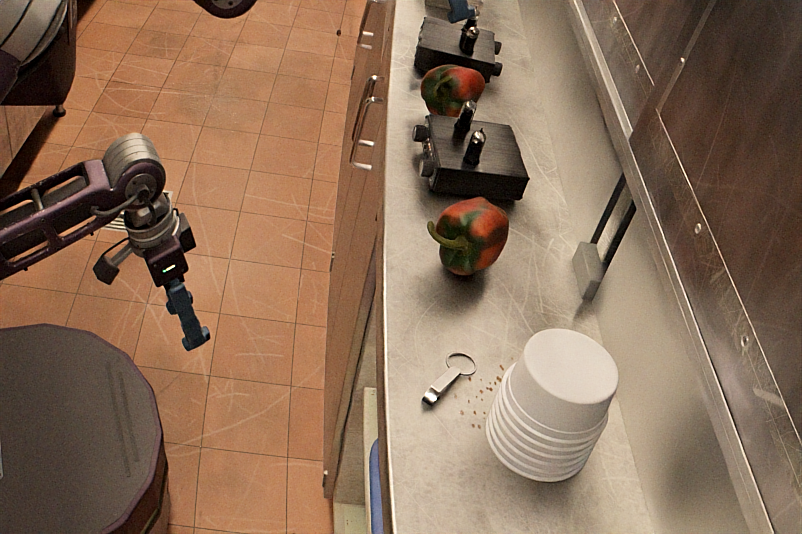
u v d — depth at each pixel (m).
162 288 1.758
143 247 0.785
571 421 0.705
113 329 1.606
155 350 1.634
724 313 0.652
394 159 0.990
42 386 1.166
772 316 0.594
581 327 0.920
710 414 0.648
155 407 1.271
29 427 1.105
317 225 2.158
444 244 0.850
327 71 2.713
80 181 0.690
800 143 0.586
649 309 0.822
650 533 0.759
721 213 0.675
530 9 1.402
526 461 0.735
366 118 1.603
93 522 1.065
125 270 1.732
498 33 1.364
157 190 0.746
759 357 0.602
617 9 0.978
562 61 1.182
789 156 0.597
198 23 2.598
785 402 0.568
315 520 1.563
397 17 1.265
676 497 0.732
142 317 1.672
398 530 0.646
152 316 1.689
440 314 0.840
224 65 2.484
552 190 1.085
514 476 0.739
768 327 0.597
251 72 2.521
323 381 1.815
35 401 1.141
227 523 1.455
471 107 1.001
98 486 1.110
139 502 1.138
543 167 1.116
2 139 1.518
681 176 0.744
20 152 1.799
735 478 0.606
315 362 1.841
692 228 0.715
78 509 1.064
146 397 1.273
